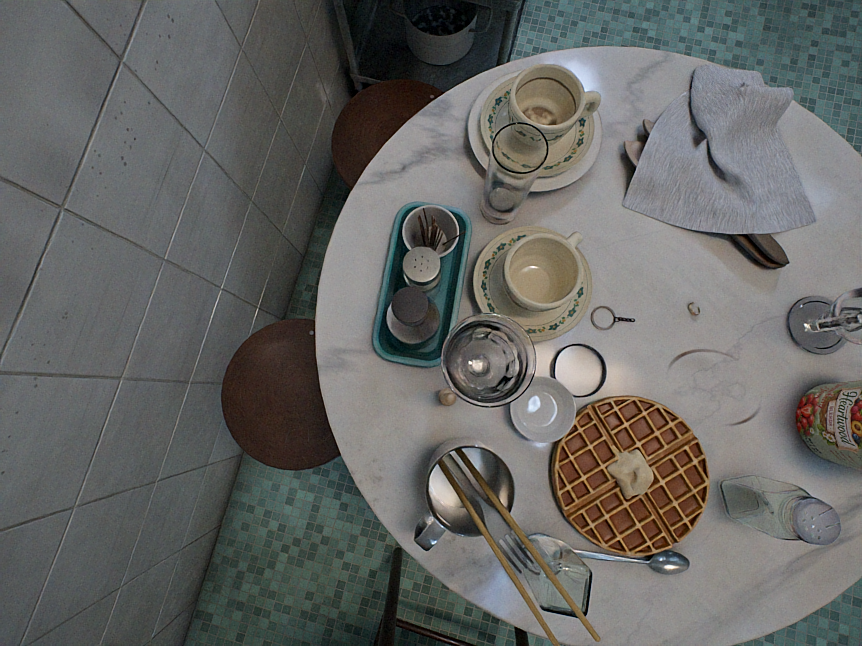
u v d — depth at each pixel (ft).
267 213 3.380
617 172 1.865
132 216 2.057
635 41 4.686
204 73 2.284
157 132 2.075
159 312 2.426
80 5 1.583
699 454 1.652
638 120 1.899
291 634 3.887
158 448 2.747
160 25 1.937
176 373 2.735
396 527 1.671
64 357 1.887
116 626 2.806
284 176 3.498
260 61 2.751
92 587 2.471
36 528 1.984
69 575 2.269
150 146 2.055
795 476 1.675
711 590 1.621
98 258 1.928
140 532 2.789
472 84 1.935
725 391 1.725
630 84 1.924
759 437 1.698
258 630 3.896
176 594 3.505
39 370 1.787
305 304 4.321
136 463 2.567
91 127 1.735
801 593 1.616
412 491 1.689
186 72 2.158
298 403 2.722
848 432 1.474
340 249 1.834
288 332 2.788
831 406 1.555
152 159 2.088
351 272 1.819
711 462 1.687
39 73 1.504
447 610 3.896
